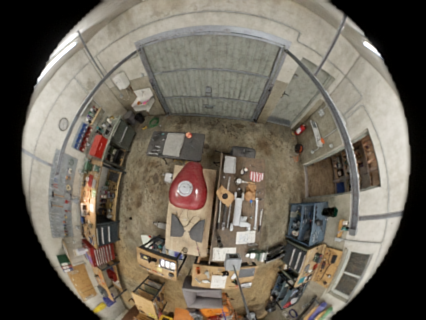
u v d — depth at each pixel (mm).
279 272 1498
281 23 470
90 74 800
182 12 483
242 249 1117
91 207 1134
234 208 1300
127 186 2187
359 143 1312
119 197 2082
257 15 471
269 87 1664
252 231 1193
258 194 1353
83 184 1202
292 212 1913
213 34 864
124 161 2392
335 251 627
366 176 998
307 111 1918
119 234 1751
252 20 574
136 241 1756
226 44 1027
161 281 1406
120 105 2188
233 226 1226
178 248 1195
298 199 2120
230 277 972
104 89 1422
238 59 1258
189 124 2718
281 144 2569
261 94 1884
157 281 1388
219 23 695
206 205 1411
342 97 883
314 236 1104
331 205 1183
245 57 1202
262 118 2577
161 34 783
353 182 298
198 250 1187
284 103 2086
